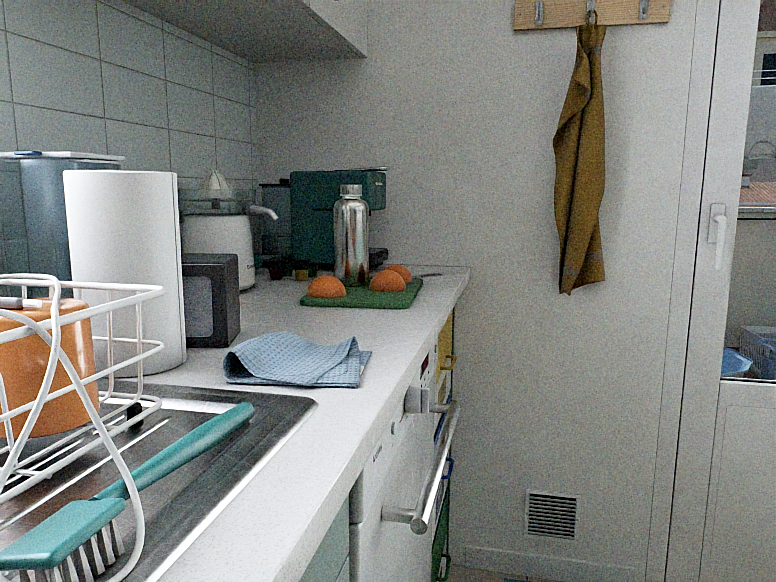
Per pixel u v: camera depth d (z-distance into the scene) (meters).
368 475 0.642
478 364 1.644
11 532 0.366
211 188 1.157
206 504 0.384
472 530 1.731
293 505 0.391
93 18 1.024
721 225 1.400
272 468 0.442
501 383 1.638
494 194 1.557
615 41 1.434
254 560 0.333
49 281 0.538
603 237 1.516
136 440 0.497
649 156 1.461
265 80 1.640
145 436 0.507
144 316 0.647
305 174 1.467
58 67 0.952
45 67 0.926
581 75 1.353
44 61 0.924
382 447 0.707
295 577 0.353
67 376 0.452
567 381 1.598
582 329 1.566
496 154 1.539
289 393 0.604
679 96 1.424
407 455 0.908
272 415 0.539
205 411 0.564
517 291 1.587
